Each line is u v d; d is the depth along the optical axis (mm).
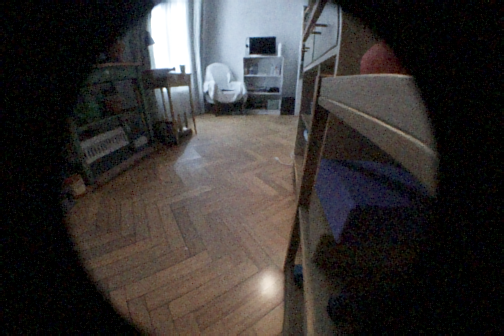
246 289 523
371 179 247
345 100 165
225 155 1493
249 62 3166
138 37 1445
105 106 1258
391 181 241
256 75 3036
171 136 1706
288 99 3079
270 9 2663
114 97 1353
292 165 1317
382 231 206
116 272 543
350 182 240
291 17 2672
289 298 445
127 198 938
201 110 3349
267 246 673
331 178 264
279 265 599
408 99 72
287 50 2973
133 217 803
